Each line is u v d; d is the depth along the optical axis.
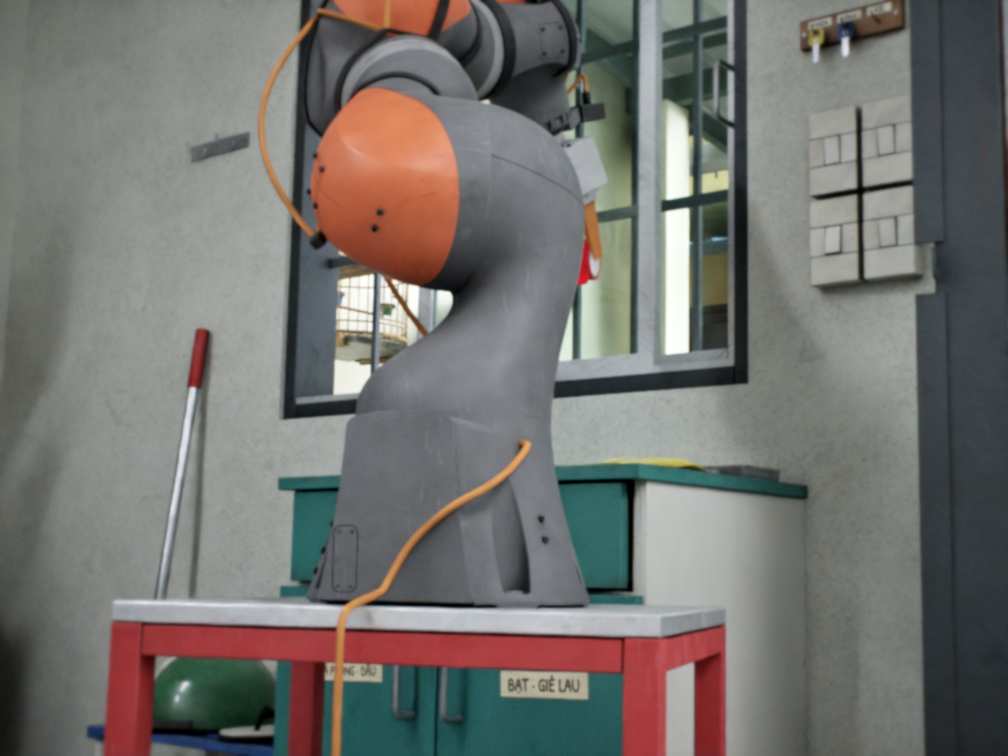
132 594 2.872
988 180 1.624
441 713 1.727
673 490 1.695
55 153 3.246
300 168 2.724
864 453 1.917
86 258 3.118
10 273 3.303
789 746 1.875
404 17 1.534
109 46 3.162
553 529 1.170
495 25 1.759
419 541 1.087
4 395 3.256
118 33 3.146
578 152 1.953
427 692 1.793
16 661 3.098
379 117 1.201
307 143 2.731
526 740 1.687
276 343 2.691
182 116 2.962
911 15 1.682
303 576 1.959
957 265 1.625
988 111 1.635
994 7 1.649
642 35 2.261
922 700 1.826
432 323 2.478
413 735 1.799
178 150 2.957
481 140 1.191
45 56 3.323
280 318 2.693
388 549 1.093
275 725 1.958
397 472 1.099
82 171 3.169
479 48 1.699
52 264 3.199
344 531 1.104
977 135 1.636
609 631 0.990
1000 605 1.557
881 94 1.966
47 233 3.227
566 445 2.233
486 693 1.734
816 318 1.987
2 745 3.093
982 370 1.599
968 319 1.612
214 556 2.728
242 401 2.732
